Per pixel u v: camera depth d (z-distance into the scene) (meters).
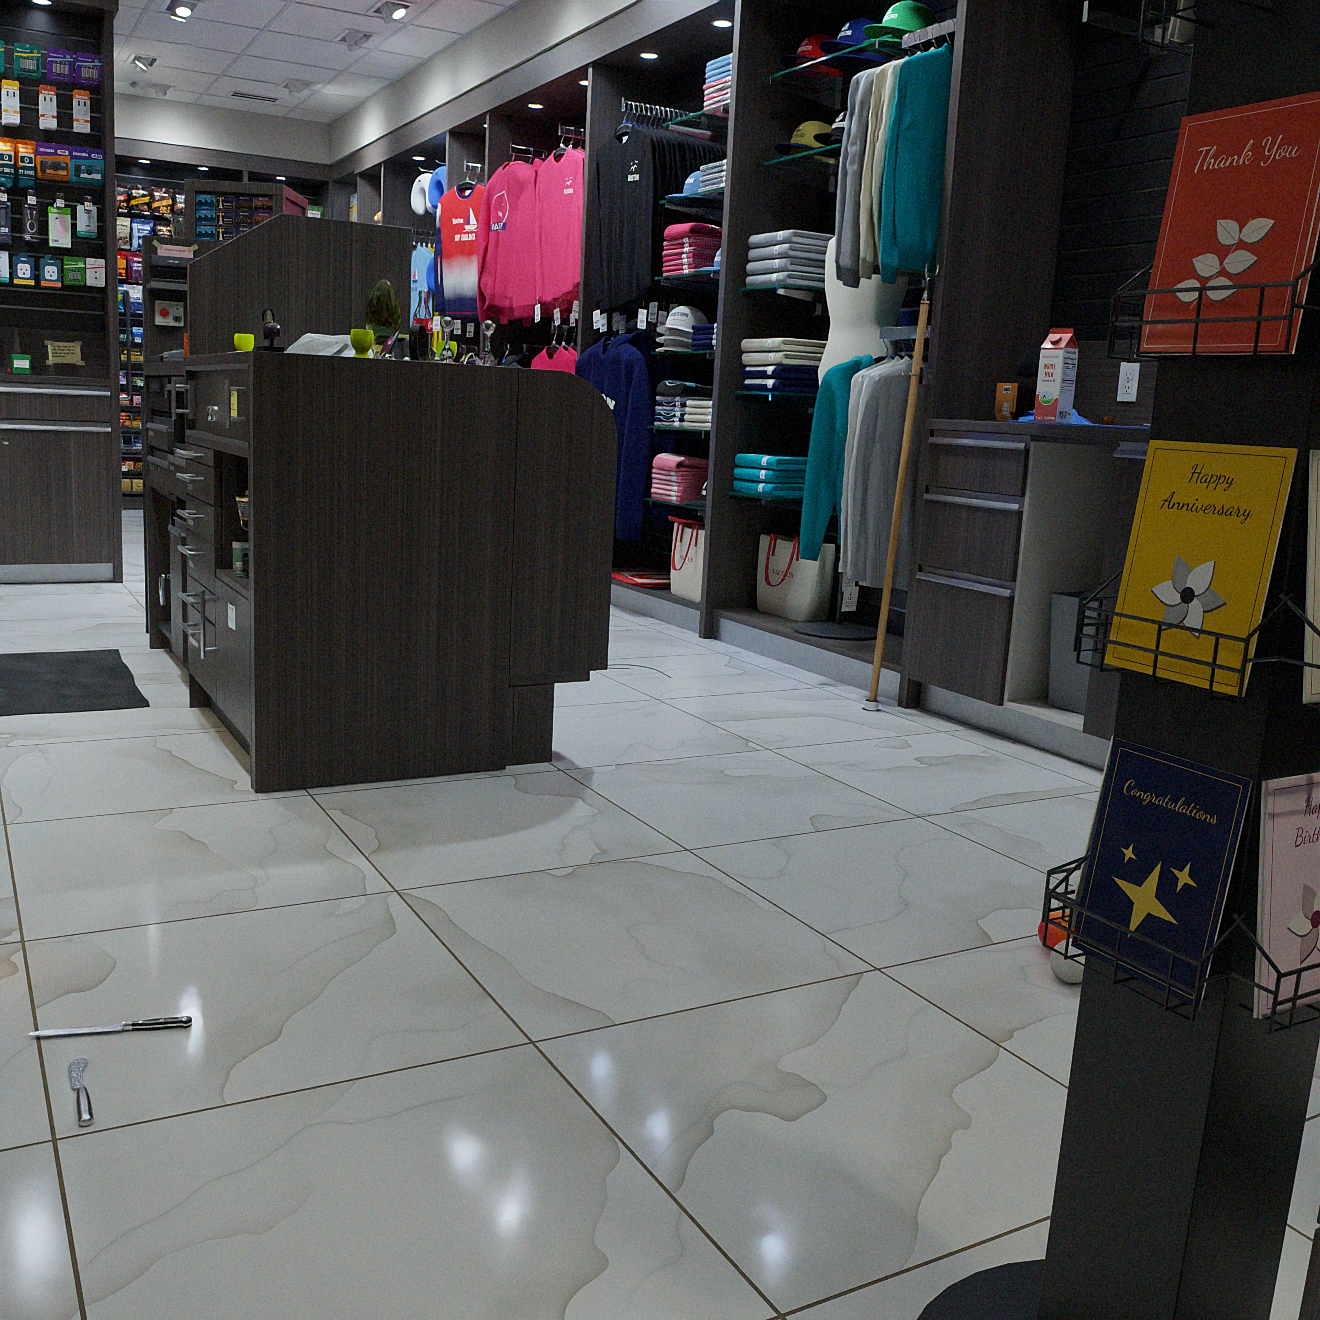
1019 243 3.880
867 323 4.334
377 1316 1.227
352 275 3.547
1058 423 3.216
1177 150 0.946
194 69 7.826
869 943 2.185
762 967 2.068
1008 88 3.748
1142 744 1.011
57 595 5.284
